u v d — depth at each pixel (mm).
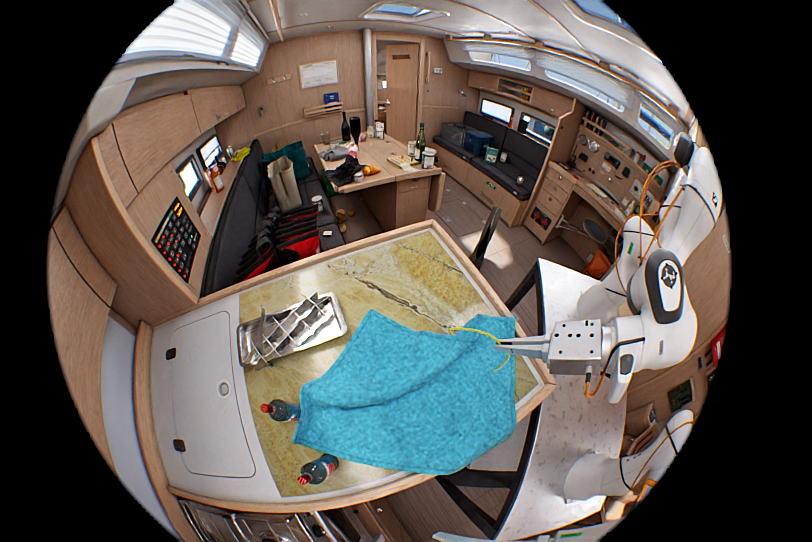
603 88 544
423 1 520
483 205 2337
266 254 551
